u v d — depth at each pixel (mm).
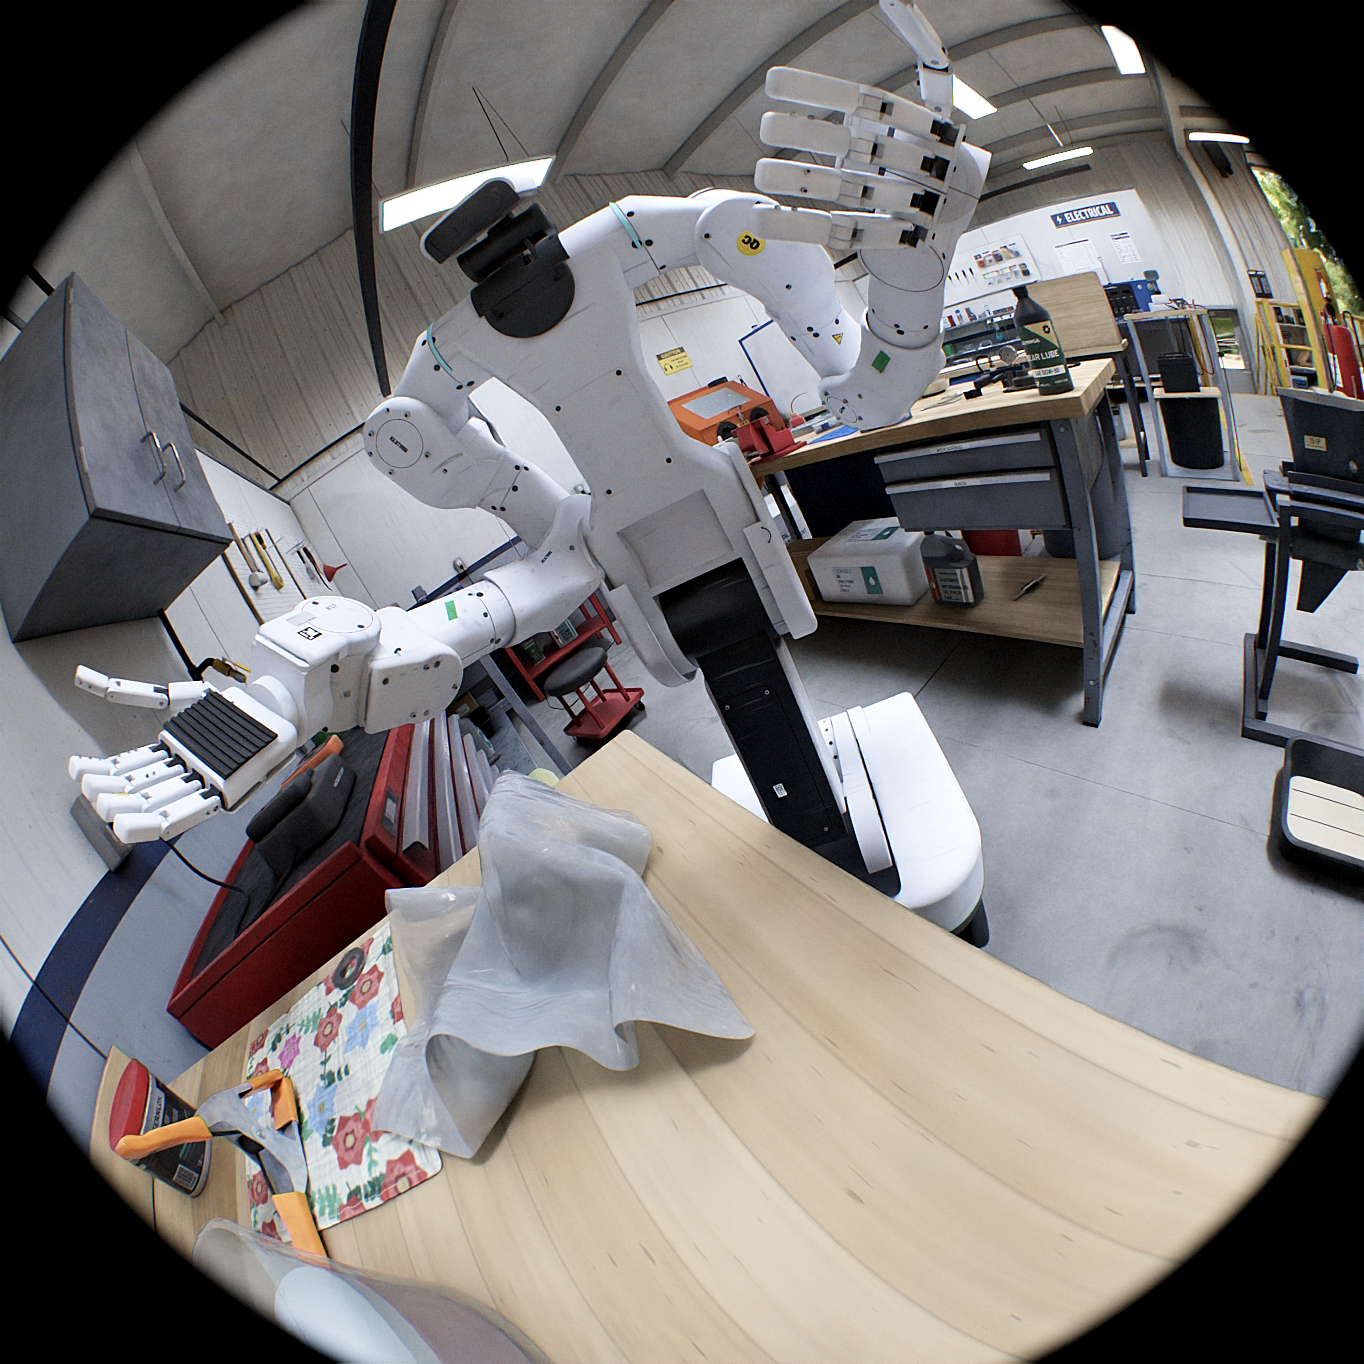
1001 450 830
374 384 2824
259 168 778
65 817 209
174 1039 204
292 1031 191
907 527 1200
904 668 1705
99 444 247
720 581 557
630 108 2122
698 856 212
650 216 315
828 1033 116
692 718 2166
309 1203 66
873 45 1177
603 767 322
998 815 1006
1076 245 2387
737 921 171
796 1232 60
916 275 264
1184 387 1266
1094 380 664
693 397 3794
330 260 2233
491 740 2603
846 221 115
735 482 482
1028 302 576
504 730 2634
